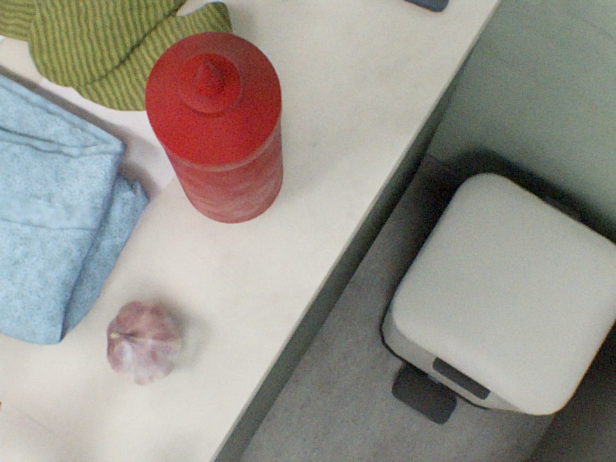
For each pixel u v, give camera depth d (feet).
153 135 2.532
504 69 3.792
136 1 2.544
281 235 2.492
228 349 2.442
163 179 2.513
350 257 3.981
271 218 2.500
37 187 2.398
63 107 2.542
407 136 2.540
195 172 2.003
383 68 2.570
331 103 2.553
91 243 2.384
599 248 4.217
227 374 2.432
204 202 2.293
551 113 3.901
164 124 1.892
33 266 2.348
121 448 2.399
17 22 2.560
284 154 2.528
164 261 2.478
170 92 1.876
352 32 2.586
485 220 4.219
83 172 2.400
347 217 2.502
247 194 2.218
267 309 2.460
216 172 1.975
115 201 2.422
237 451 4.492
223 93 1.836
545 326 4.141
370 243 5.107
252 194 2.240
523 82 3.798
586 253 4.202
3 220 2.383
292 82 2.561
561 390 4.118
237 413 2.419
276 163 2.208
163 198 2.505
